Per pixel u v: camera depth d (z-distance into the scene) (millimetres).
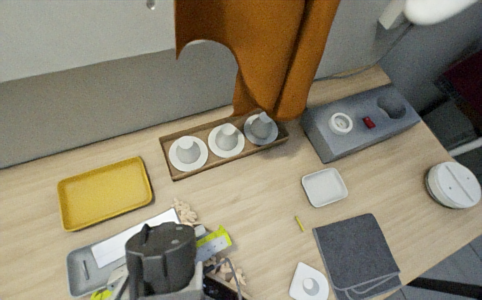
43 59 232
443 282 675
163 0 229
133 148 461
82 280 361
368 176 507
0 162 400
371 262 426
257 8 179
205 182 453
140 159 431
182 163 453
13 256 364
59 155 436
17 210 390
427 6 191
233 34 224
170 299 153
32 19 199
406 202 494
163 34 262
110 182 425
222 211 435
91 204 406
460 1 185
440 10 188
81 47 237
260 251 416
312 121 482
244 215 438
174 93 425
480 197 524
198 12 206
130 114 427
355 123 487
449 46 785
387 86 544
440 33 664
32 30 206
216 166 464
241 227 428
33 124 356
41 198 403
